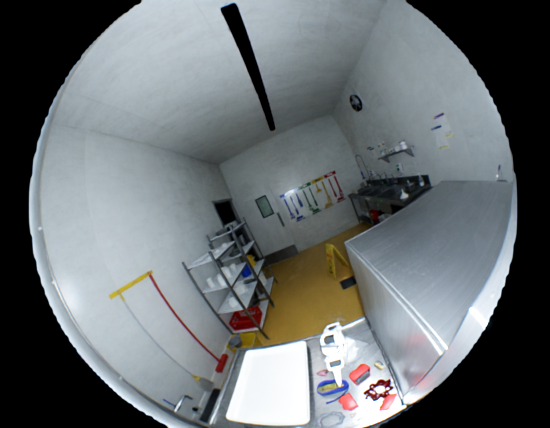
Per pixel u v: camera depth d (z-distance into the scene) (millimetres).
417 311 156
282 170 4237
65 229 405
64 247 353
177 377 639
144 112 1197
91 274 548
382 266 342
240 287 2060
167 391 409
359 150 3539
